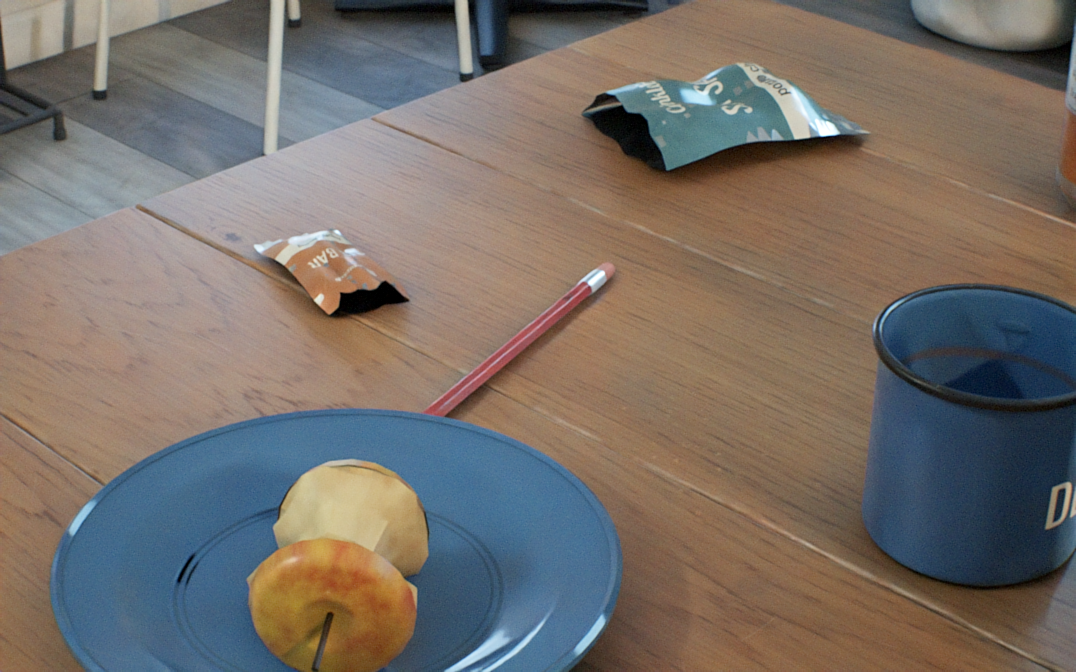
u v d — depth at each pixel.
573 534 0.681
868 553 0.699
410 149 1.019
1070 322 0.695
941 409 0.650
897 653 0.648
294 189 0.975
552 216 0.947
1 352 0.830
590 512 0.690
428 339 0.840
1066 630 0.657
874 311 0.862
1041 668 0.639
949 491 0.662
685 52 1.146
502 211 0.952
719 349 0.832
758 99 1.017
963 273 0.895
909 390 0.659
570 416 0.784
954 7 3.213
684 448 0.763
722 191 0.973
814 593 0.678
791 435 0.771
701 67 1.124
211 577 0.678
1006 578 0.674
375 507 0.650
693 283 0.885
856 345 0.835
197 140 2.895
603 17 3.365
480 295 0.875
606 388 0.803
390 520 0.651
